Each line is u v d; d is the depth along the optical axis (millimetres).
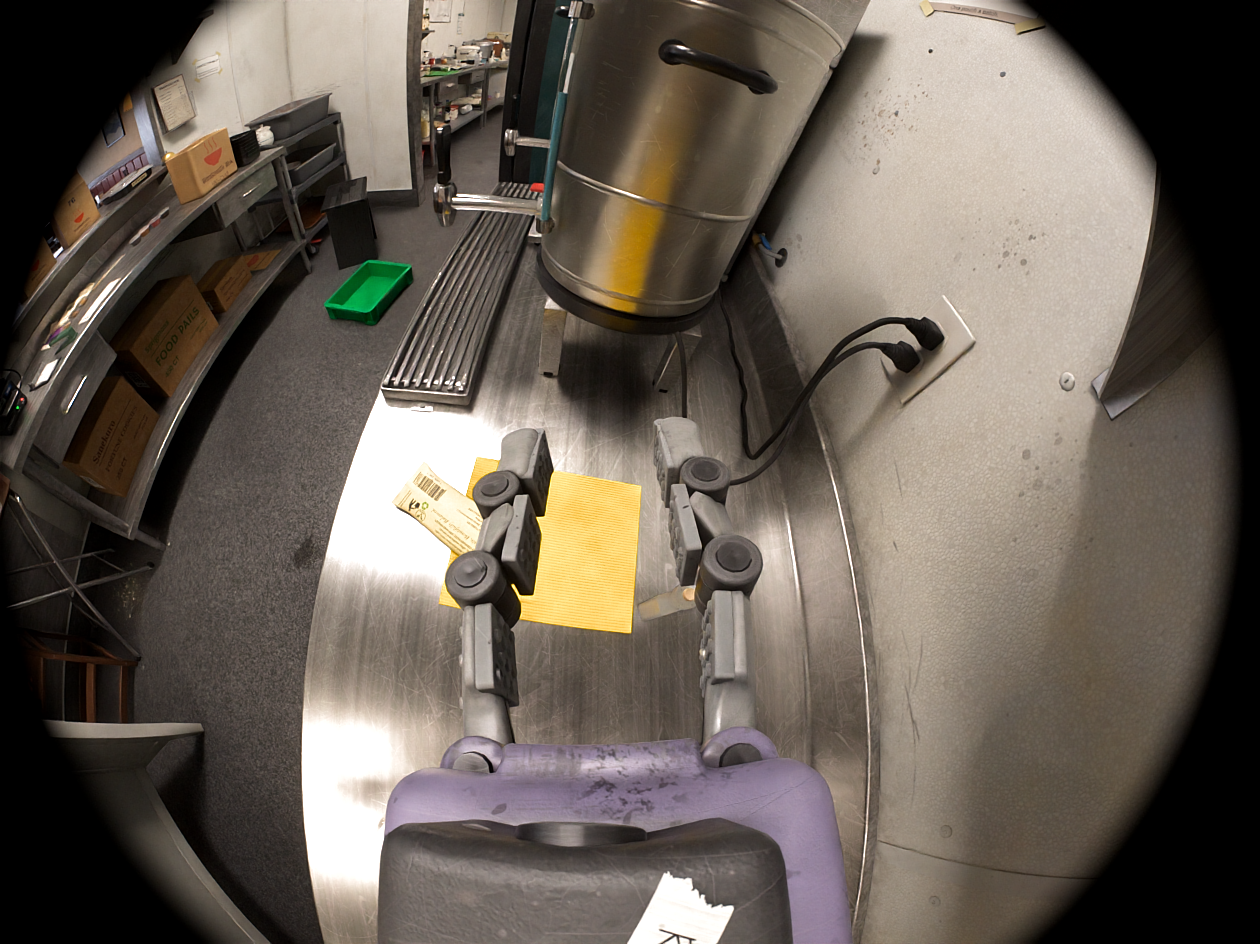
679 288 368
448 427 440
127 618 630
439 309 492
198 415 1112
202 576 873
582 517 426
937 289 282
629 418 507
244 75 586
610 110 212
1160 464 75
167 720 560
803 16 112
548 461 114
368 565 345
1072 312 138
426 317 479
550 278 400
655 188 263
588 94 210
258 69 643
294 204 1341
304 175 1324
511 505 89
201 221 749
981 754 173
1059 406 163
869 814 238
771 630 416
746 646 61
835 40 132
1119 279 86
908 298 325
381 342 1533
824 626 389
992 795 142
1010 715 162
